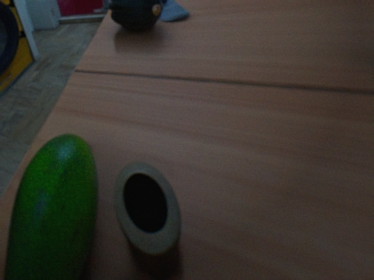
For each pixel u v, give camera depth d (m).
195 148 0.144
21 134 1.014
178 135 0.157
